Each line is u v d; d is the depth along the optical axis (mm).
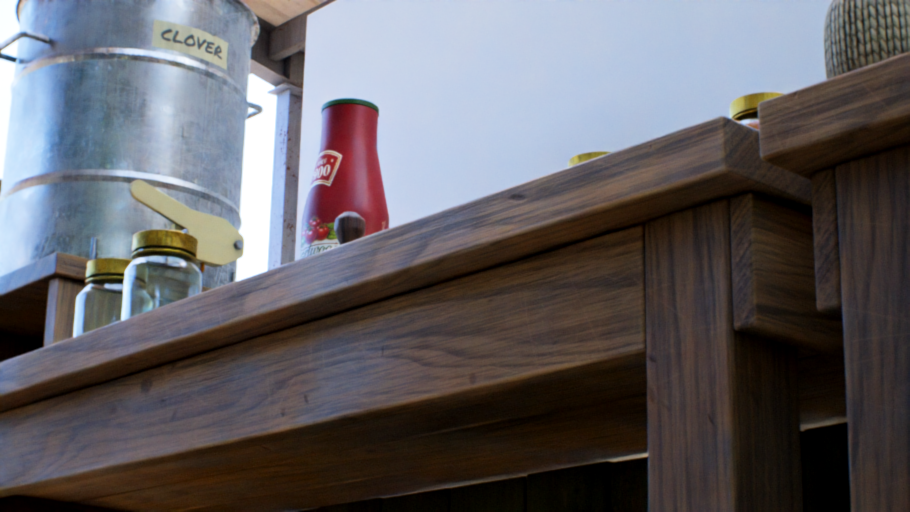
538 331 1118
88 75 2128
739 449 974
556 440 1798
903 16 947
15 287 2027
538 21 2521
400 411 1234
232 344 1404
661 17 2319
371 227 1471
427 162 2658
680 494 993
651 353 1035
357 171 1486
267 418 1334
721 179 990
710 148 988
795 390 1024
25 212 2104
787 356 1025
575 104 2419
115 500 2295
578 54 2436
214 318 1360
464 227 1144
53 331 1947
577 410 1644
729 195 1017
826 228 954
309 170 2911
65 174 2090
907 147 920
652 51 2319
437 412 1663
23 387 1598
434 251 1164
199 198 2141
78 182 2085
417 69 2731
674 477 1000
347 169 1485
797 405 1022
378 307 1255
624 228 1084
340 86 2892
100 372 1518
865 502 893
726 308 998
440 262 1164
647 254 1056
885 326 907
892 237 916
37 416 1637
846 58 958
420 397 1196
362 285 1223
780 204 1023
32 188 2109
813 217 963
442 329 1193
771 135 954
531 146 2474
